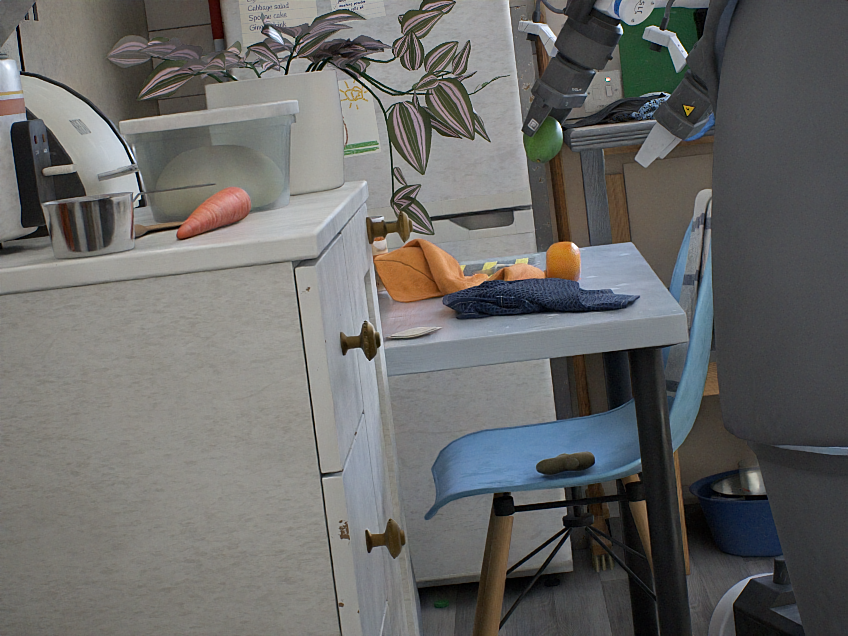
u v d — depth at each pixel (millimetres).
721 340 1095
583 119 4195
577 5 3148
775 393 1050
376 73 3956
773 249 1052
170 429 1723
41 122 1903
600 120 4151
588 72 3214
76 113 2267
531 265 3140
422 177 3979
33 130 1866
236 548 1734
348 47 2309
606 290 2700
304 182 2247
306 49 2228
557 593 4102
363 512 1884
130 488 1730
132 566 1739
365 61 2369
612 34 3178
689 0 3260
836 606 1078
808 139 1053
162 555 1737
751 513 4149
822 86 1061
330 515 1730
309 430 1719
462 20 3938
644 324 2452
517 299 2619
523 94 4310
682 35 4524
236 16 3953
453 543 4068
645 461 2511
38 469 1731
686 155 4600
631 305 2578
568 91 3209
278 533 1731
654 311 2496
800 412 1040
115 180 2250
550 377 4027
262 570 1736
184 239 1788
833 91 1056
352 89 3960
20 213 1858
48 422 1726
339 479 1725
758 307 1058
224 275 1705
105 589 1742
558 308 2587
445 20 3939
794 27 1093
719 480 4349
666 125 2712
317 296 1706
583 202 4621
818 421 1034
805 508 1073
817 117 1055
